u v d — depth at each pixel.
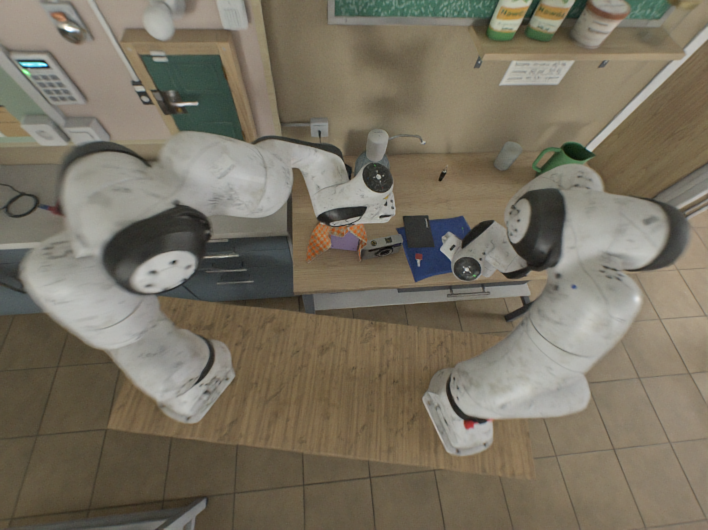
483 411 0.547
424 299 1.679
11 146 1.049
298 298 1.906
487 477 1.543
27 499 1.416
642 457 1.616
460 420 0.778
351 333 0.958
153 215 0.330
